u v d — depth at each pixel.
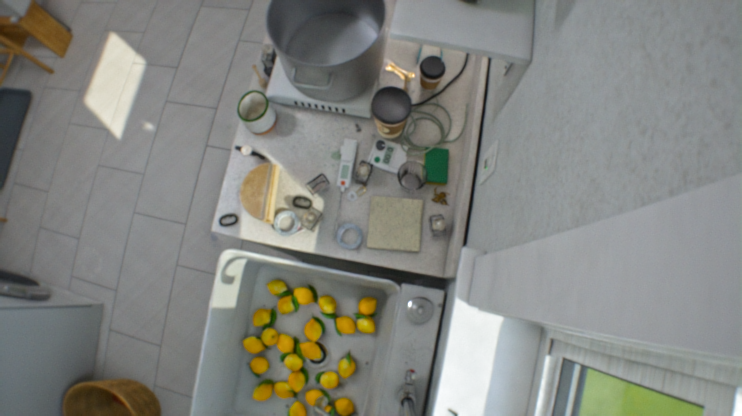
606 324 0.279
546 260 0.424
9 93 2.134
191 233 1.987
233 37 2.175
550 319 0.382
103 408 1.825
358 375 1.349
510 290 0.526
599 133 0.387
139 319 1.910
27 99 2.126
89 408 1.694
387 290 1.322
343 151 1.089
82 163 2.054
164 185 2.029
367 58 0.903
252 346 1.311
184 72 2.140
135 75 2.143
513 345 0.742
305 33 1.074
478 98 1.029
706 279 0.185
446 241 1.067
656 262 0.234
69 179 2.038
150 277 1.948
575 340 0.607
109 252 1.969
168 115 2.097
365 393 1.339
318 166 1.102
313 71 0.887
